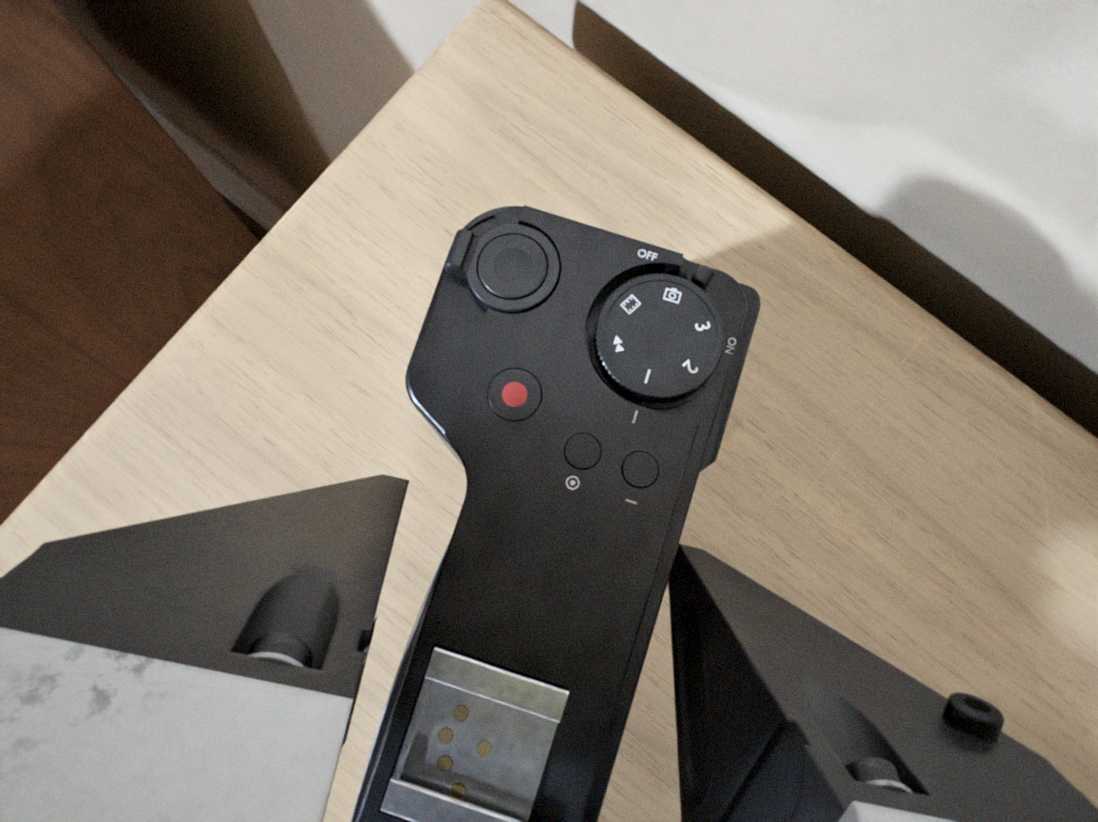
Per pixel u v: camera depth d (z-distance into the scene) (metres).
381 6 0.323
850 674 0.107
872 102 0.189
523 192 0.206
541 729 0.117
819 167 0.221
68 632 0.072
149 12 0.592
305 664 0.079
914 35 0.166
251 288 0.200
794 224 0.206
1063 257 0.189
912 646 0.189
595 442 0.122
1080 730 0.187
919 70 0.172
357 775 0.183
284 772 0.064
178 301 0.536
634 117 0.209
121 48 0.791
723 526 0.193
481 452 0.121
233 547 0.096
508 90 0.210
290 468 0.194
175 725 0.065
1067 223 0.179
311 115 0.526
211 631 0.078
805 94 0.202
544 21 0.253
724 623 0.114
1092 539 0.194
